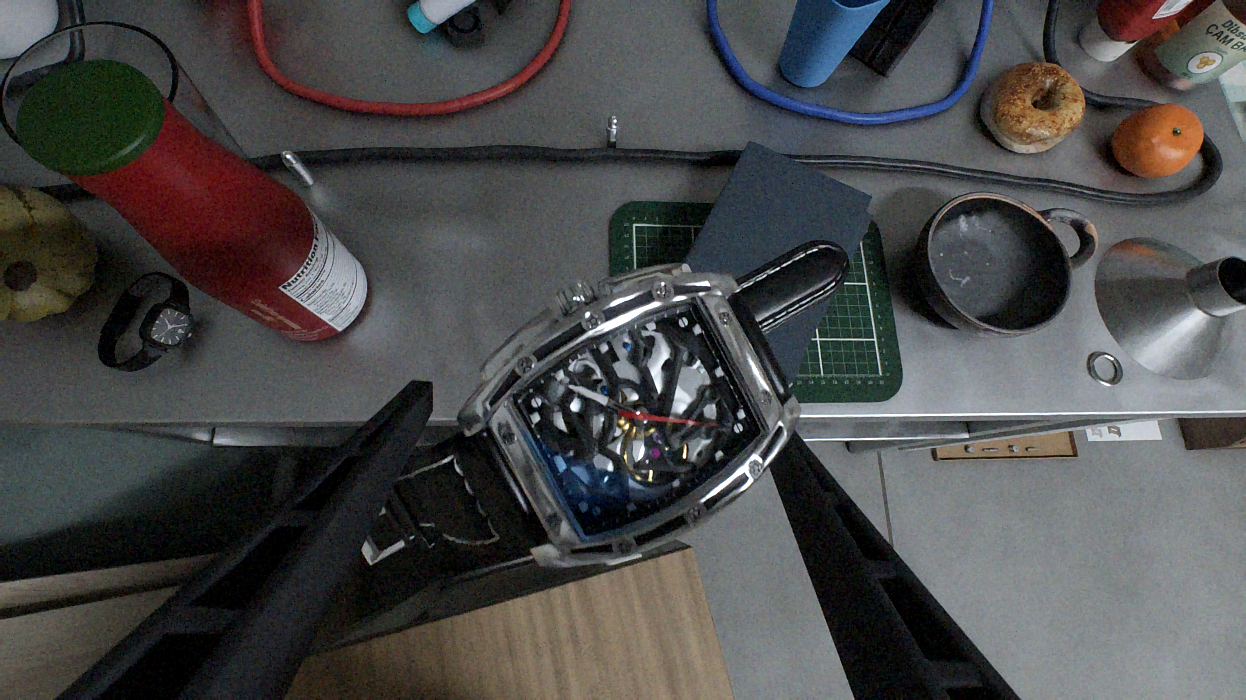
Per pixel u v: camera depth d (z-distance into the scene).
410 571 1.089
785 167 0.430
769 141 0.488
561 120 0.474
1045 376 0.450
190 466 0.821
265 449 0.884
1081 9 0.573
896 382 0.433
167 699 0.052
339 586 0.071
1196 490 1.293
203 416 0.381
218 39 0.465
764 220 0.415
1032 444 1.282
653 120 0.483
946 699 0.055
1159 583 1.222
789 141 0.490
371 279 0.420
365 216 0.433
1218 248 0.504
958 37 0.545
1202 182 0.515
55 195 0.407
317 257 0.333
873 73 0.521
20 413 0.370
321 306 0.360
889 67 0.507
